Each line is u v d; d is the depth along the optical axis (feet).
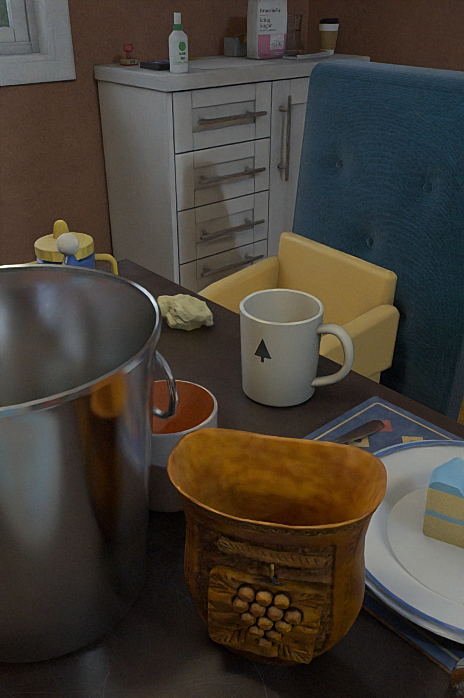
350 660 1.351
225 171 6.366
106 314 1.473
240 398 2.212
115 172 6.611
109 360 1.517
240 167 6.473
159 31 6.637
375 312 3.476
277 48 6.757
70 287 1.490
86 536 1.211
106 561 1.288
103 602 1.340
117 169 6.565
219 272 6.804
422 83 3.479
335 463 1.260
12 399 1.591
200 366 2.398
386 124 3.626
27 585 1.208
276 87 6.375
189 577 1.283
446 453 1.836
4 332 1.524
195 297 2.931
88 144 6.575
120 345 1.475
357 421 2.066
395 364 3.972
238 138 6.295
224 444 1.304
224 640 1.285
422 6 6.731
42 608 1.252
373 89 3.692
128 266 3.256
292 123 6.719
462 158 3.312
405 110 3.526
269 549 1.148
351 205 3.935
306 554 1.139
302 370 2.099
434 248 3.547
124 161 6.422
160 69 5.842
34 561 1.179
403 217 3.654
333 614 1.205
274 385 2.110
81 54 6.195
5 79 5.769
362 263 3.606
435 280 3.592
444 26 6.624
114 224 6.952
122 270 3.210
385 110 3.625
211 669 1.334
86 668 1.336
